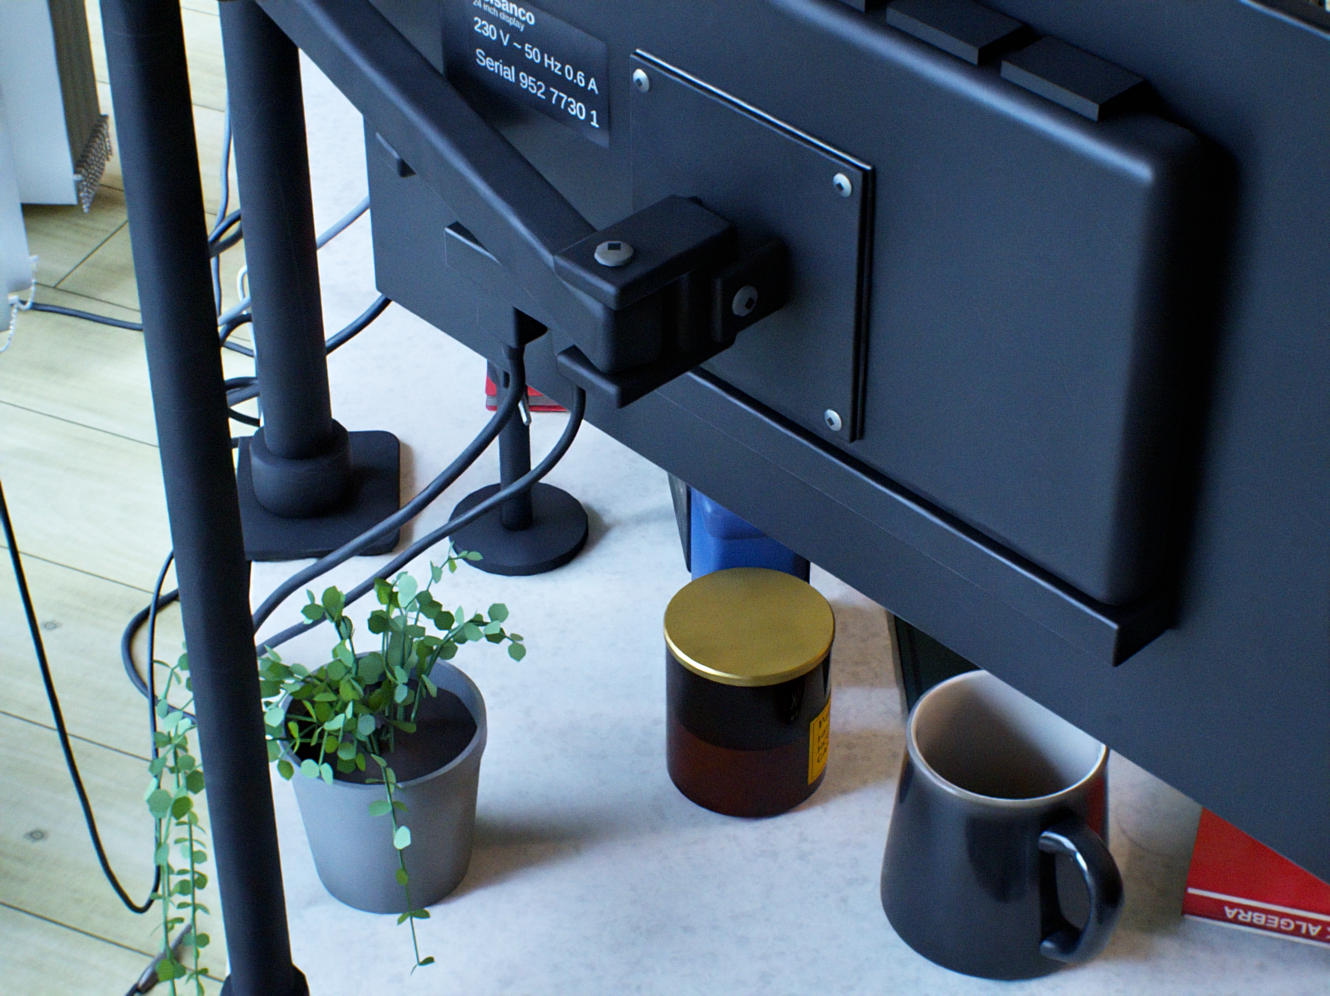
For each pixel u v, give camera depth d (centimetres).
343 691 119.8
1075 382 97.9
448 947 127.5
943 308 101.1
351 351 163.1
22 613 265.8
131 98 91.4
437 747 126.8
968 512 105.0
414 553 132.0
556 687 140.9
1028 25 96.7
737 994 125.3
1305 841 104.2
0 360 297.2
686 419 120.8
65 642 262.6
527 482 127.0
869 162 100.6
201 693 106.7
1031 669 111.3
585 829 133.3
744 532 134.1
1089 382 97.4
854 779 135.8
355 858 126.6
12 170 292.7
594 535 150.1
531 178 108.2
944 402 103.3
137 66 90.6
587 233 105.2
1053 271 96.3
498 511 150.4
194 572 103.1
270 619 145.0
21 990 229.7
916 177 99.2
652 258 101.9
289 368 145.1
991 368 100.7
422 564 148.3
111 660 260.7
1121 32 93.8
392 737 125.6
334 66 118.0
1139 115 93.0
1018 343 99.1
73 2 309.9
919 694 140.0
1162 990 125.4
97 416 289.6
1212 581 101.9
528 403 145.3
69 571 270.5
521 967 126.6
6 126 289.7
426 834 126.0
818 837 132.8
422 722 127.8
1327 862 103.8
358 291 167.8
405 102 112.8
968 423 102.8
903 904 126.0
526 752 137.3
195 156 93.8
